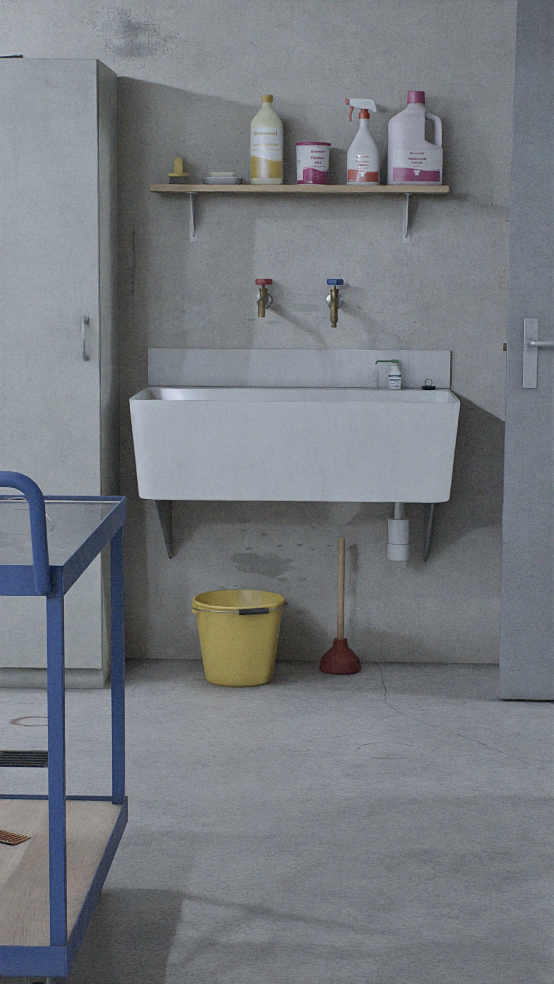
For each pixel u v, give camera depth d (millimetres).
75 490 5159
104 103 5145
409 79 5406
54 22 5424
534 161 4938
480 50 5387
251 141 5347
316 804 4188
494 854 3848
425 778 4401
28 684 5285
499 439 5545
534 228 4963
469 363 5516
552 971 3224
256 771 4451
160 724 4889
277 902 3556
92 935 3380
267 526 5610
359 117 5320
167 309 5529
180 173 5308
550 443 5041
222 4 5397
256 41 5408
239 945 3335
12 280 5083
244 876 3702
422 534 5595
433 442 5012
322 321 5516
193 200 5445
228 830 3996
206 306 5523
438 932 3405
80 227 5055
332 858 3816
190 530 5622
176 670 5521
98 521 3278
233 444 5036
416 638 5641
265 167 5339
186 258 5506
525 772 4458
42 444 5144
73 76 4998
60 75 4999
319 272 5496
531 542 5083
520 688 5143
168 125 5453
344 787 4322
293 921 3455
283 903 3550
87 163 5030
